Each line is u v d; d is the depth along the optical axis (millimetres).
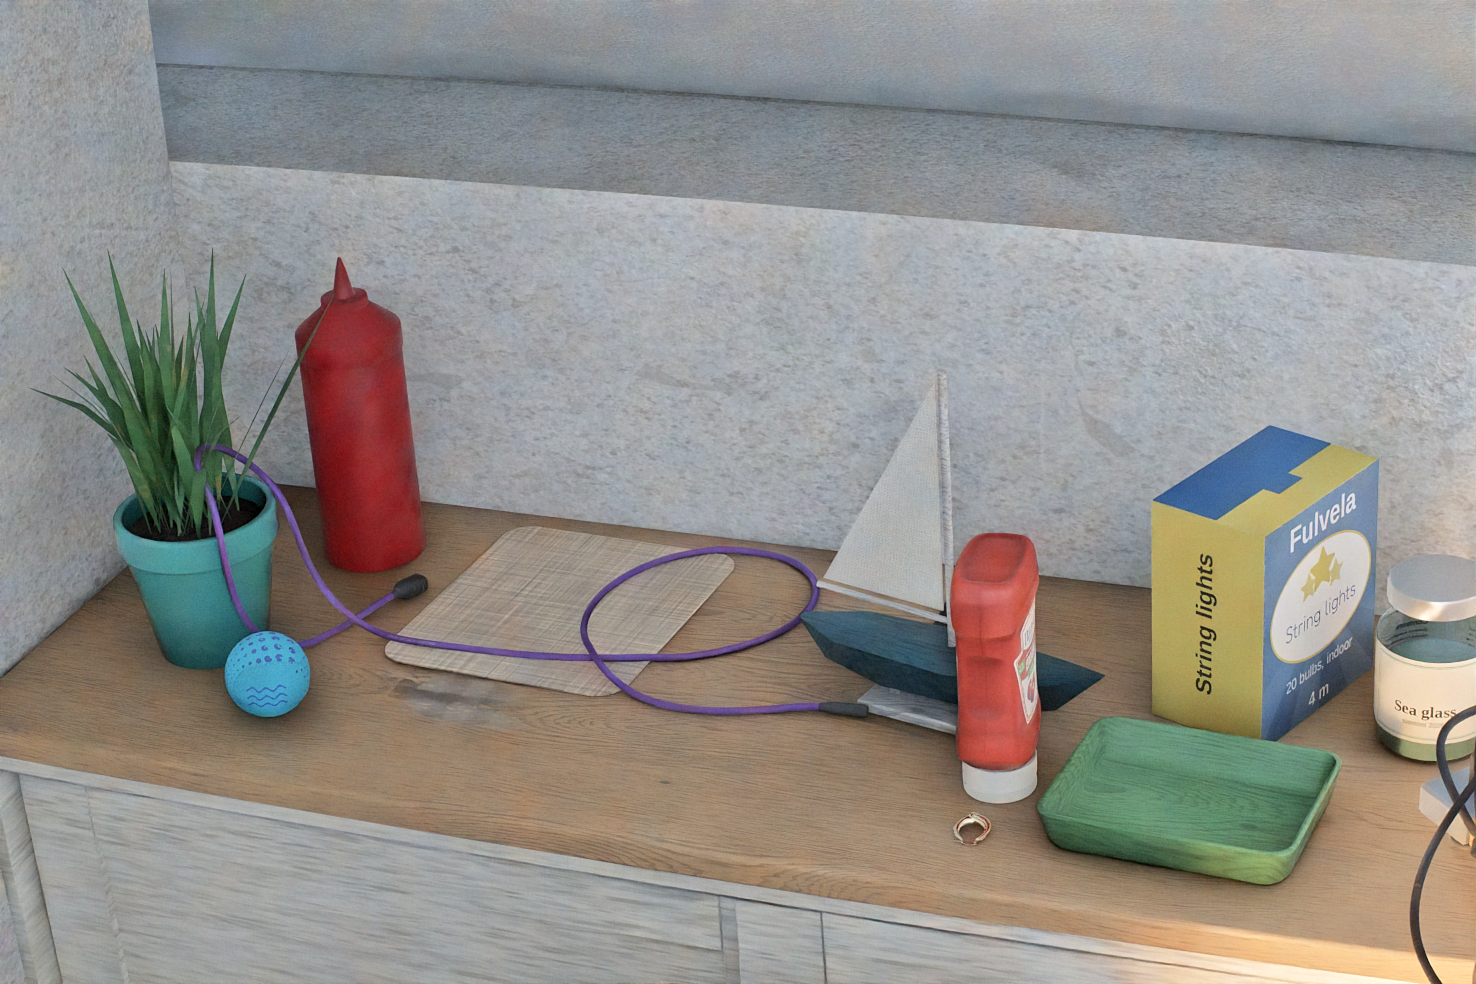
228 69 2600
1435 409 2106
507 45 2356
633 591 2285
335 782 2069
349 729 2132
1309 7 1861
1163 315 2152
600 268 2301
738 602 2264
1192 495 2015
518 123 2421
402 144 2395
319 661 2222
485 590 2301
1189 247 2122
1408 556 2162
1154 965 1903
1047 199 2203
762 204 2228
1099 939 1900
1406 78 2023
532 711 2140
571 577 2311
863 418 2275
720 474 2341
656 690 2156
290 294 2413
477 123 2427
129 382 2165
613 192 2269
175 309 2436
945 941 1953
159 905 2234
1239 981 1885
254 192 2384
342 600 2304
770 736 2090
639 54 2325
